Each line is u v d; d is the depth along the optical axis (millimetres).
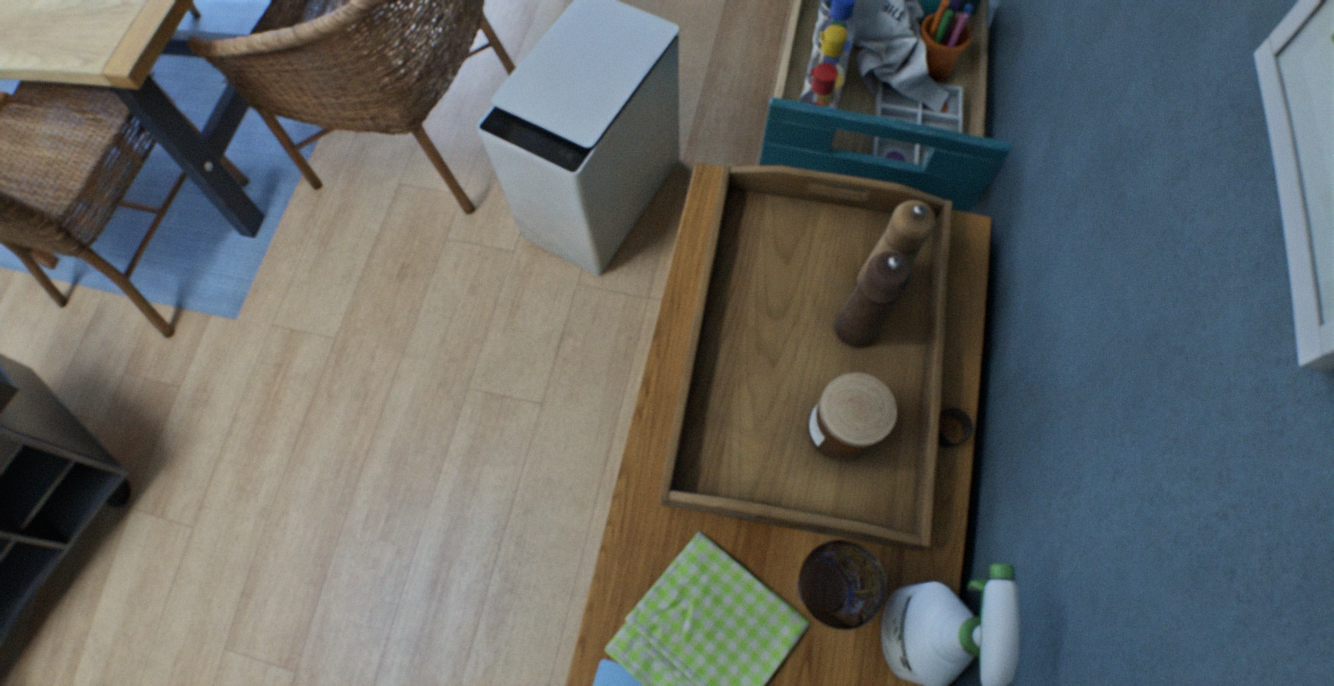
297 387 1737
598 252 1720
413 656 1529
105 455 1538
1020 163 944
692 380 876
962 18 1030
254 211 1849
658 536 823
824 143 1008
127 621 1549
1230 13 490
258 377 1747
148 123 1476
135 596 1568
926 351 885
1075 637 570
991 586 544
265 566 1593
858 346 883
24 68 1176
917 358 882
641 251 1849
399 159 1955
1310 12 368
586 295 1810
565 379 1736
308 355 1765
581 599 1566
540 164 1431
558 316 1791
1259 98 447
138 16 1200
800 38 1185
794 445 848
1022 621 675
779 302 910
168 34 1218
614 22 1507
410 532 1618
